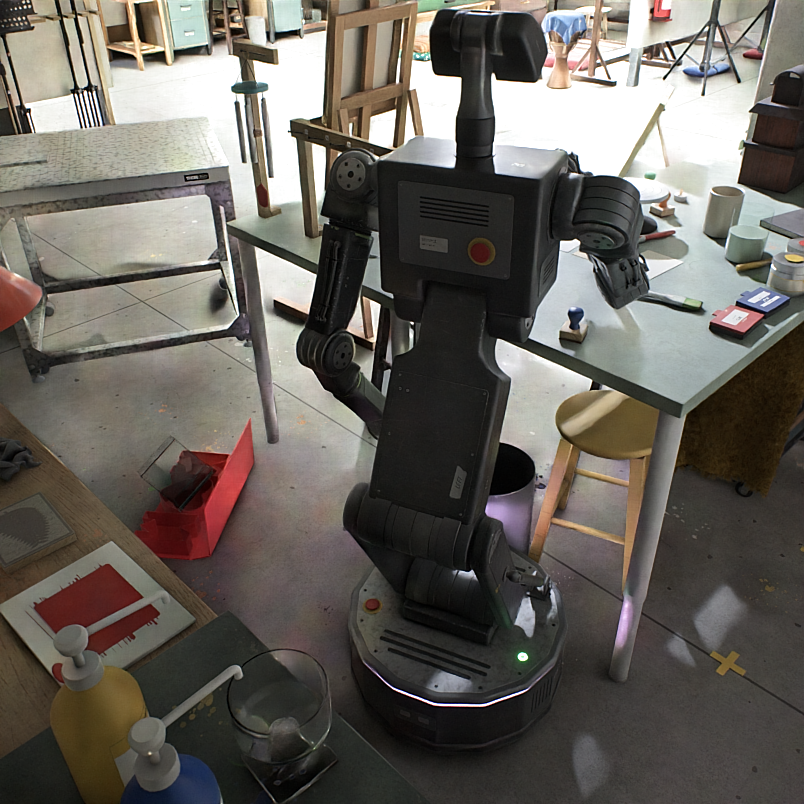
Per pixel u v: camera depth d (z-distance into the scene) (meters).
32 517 1.404
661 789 1.779
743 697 1.970
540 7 9.249
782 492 2.598
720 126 6.110
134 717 0.851
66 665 0.823
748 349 1.654
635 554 1.770
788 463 2.721
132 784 0.755
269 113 6.683
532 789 1.785
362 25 2.924
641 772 1.813
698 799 1.759
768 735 1.883
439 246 1.331
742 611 2.193
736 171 2.583
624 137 5.918
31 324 3.414
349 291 1.475
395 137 3.403
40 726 1.081
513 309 1.337
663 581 2.289
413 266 1.374
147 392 3.165
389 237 1.364
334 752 0.954
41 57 5.681
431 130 6.169
